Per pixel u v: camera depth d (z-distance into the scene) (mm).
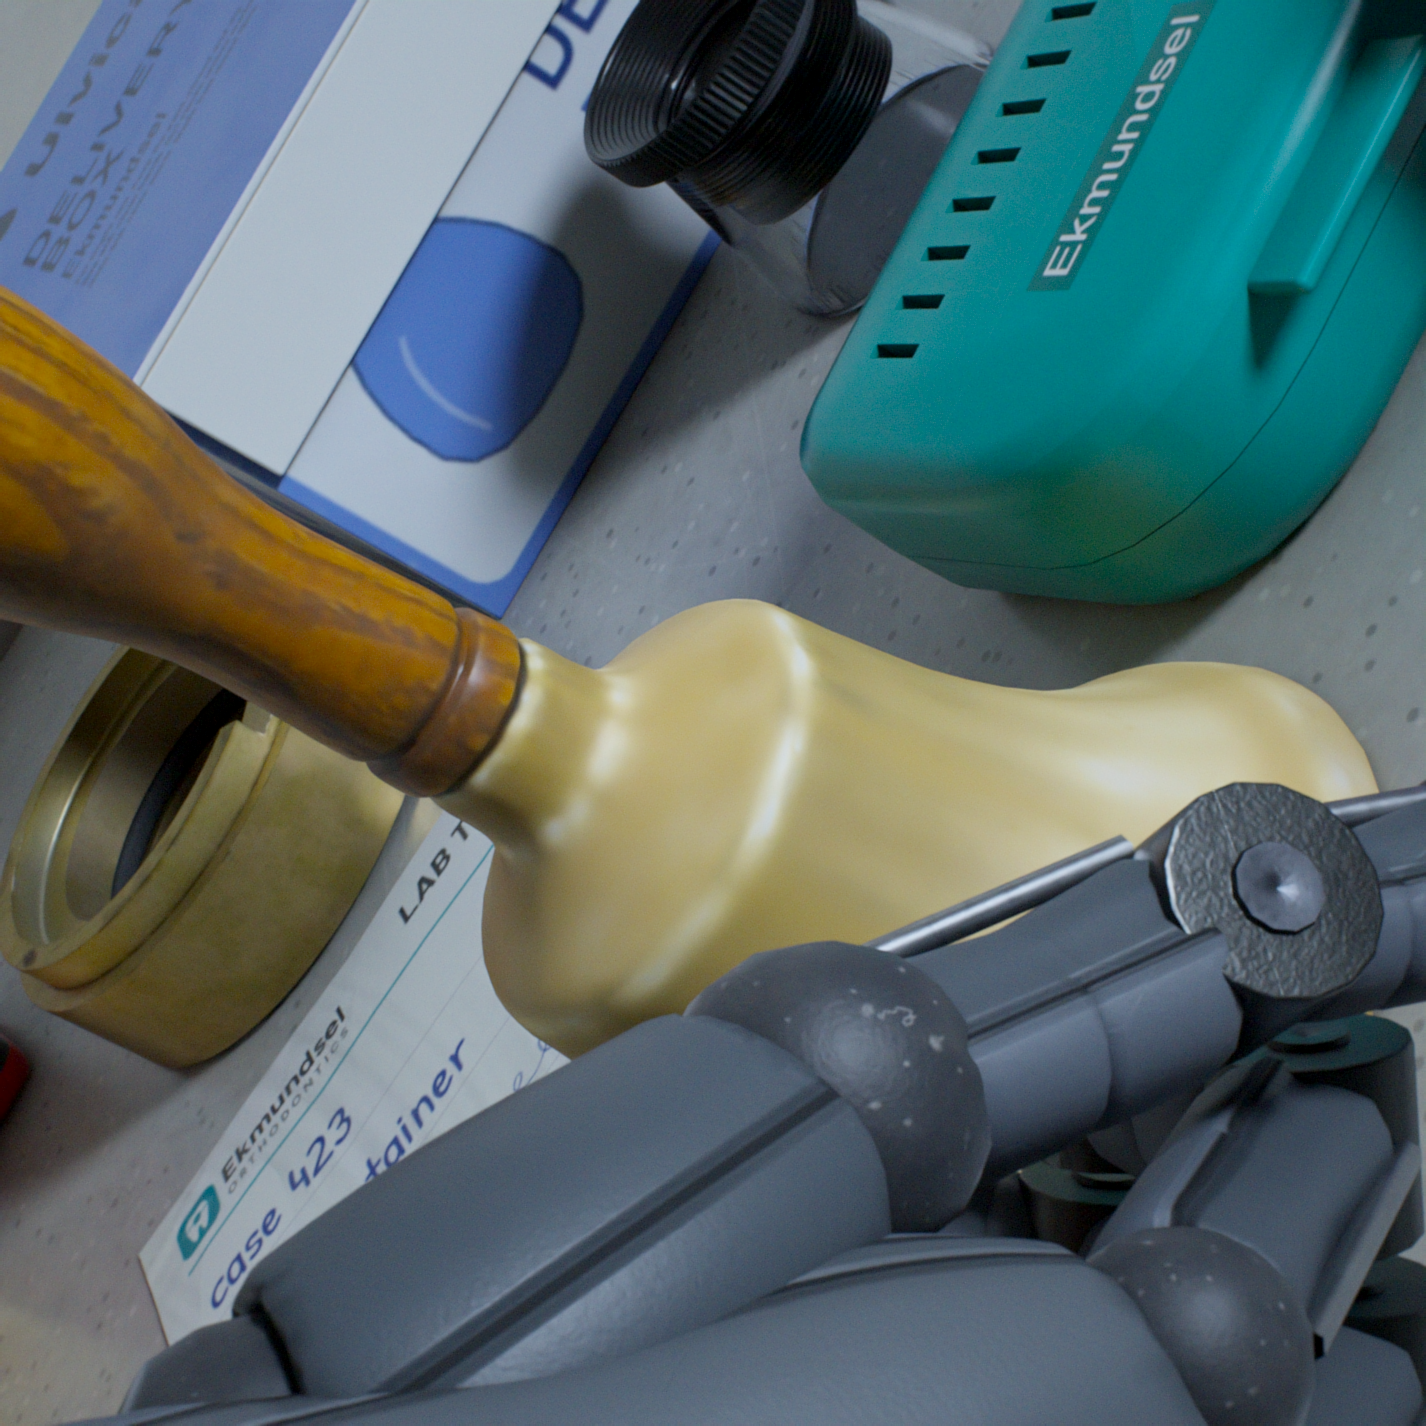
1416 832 227
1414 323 364
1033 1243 200
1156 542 365
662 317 514
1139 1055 213
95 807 546
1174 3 381
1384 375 362
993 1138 208
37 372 293
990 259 386
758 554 460
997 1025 208
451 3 491
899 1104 203
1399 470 360
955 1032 207
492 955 335
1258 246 354
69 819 547
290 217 488
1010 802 326
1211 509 362
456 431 505
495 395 506
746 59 449
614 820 320
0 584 297
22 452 291
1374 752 341
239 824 497
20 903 536
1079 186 378
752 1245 191
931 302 395
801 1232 193
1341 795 334
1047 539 369
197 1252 489
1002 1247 198
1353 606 355
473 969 465
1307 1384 201
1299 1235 212
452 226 499
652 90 477
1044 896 221
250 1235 478
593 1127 194
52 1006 519
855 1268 194
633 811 319
